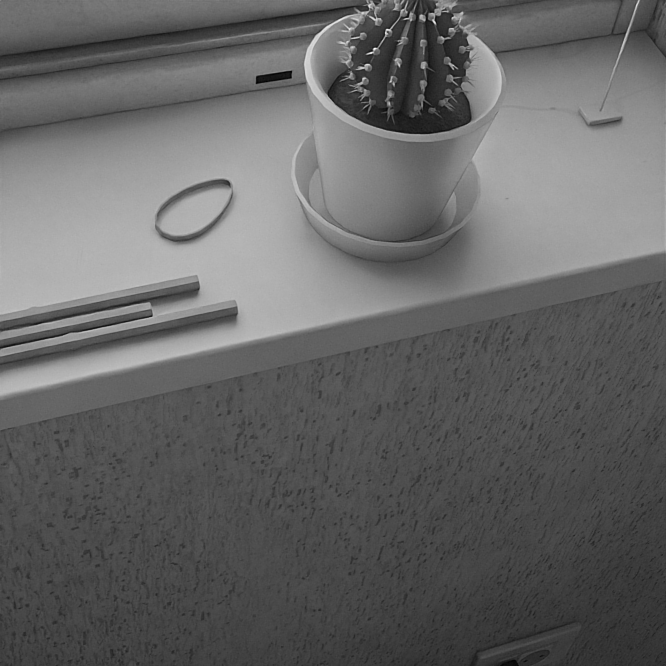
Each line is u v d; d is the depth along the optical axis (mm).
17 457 691
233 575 901
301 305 678
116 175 727
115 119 757
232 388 712
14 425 642
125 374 641
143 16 745
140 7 739
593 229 738
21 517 741
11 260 678
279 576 929
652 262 735
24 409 634
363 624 1061
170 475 763
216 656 1005
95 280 674
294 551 905
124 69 741
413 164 641
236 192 728
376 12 630
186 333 658
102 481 741
